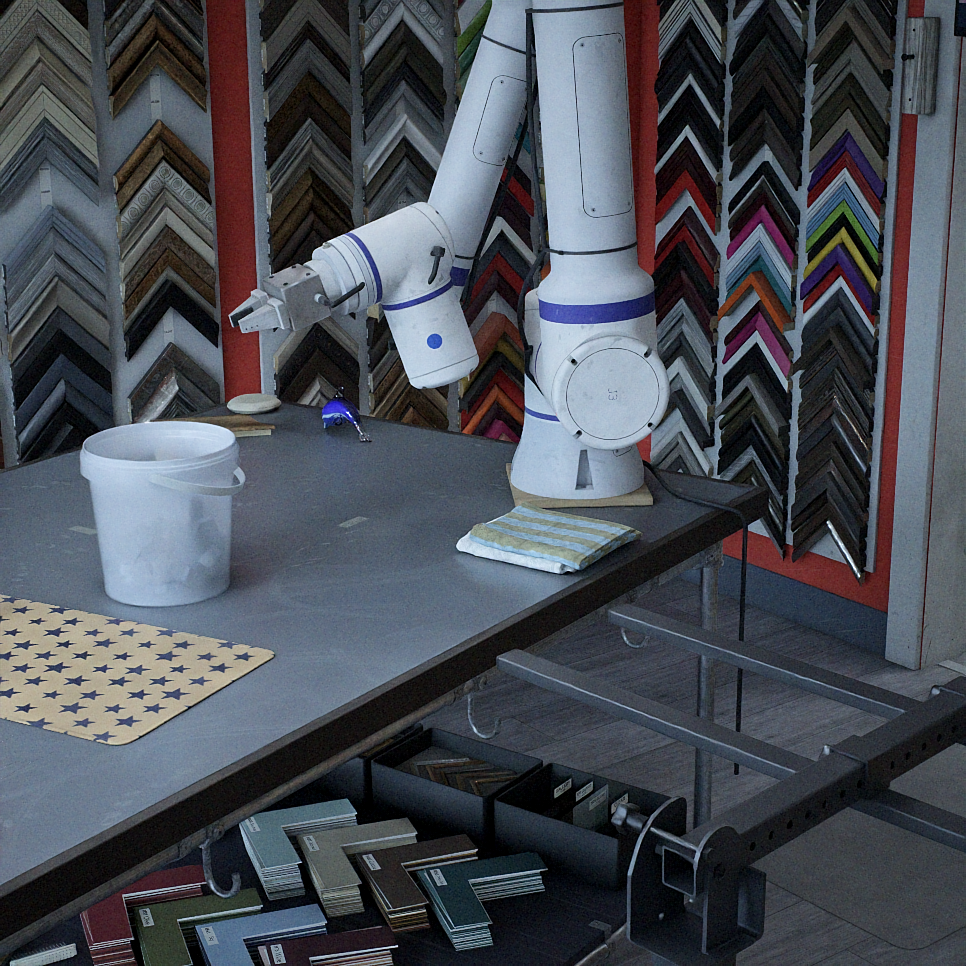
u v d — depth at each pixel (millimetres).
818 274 4290
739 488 2768
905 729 1613
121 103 3825
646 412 2467
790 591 4602
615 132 2389
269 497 2738
